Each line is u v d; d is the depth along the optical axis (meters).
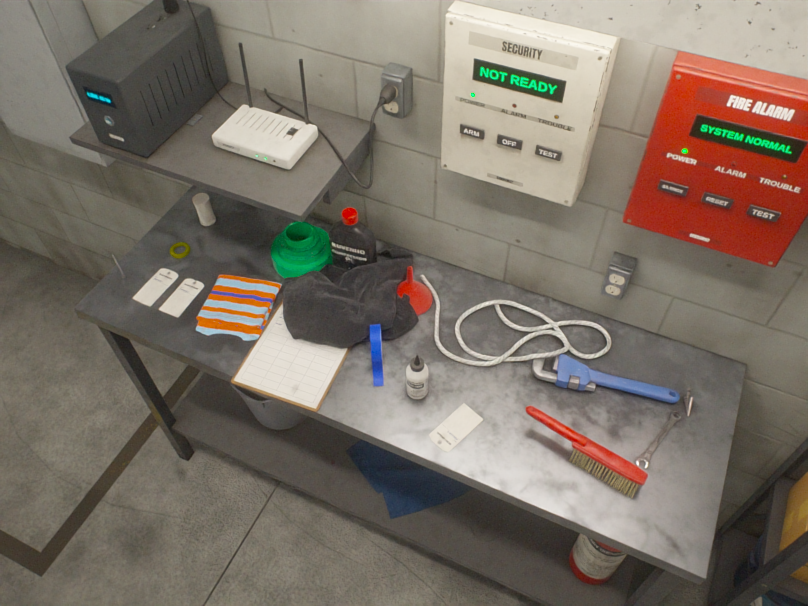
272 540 2.287
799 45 0.787
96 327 2.843
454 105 1.348
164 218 1.969
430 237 1.813
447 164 1.471
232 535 2.299
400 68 1.434
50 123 1.938
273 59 1.592
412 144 1.597
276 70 1.613
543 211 1.573
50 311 2.897
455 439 1.526
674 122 1.172
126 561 2.248
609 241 1.553
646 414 1.562
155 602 2.168
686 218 1.305
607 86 1.257
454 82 1.308
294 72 1.593
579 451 1.454
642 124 1.303
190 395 2.361
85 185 2.419
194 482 2.417
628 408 1.572
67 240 2.826
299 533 2.301
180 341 1.700
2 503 2.375
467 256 1.804
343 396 1.598
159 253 1.884
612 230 1.525
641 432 1.534
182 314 1.752
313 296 1.708
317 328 1.674
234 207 1.994
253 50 1.598
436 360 1.658
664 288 1.584
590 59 1.154
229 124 1.538
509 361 1.655
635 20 0.836
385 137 1.618
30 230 2.915
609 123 1.332
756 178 1.182
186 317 1.746
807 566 1.653
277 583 2.201
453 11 1.215
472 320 1.732
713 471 1.475
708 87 1.102
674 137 1.192
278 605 2.159
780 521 1.809
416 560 2.242
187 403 2.342
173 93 1.524
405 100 1.460
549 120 1.278
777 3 0.804
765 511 2.068
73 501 2.377
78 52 1.764
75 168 2.362
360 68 1.500
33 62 1.758
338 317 1.667
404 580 2.203
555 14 0.859
